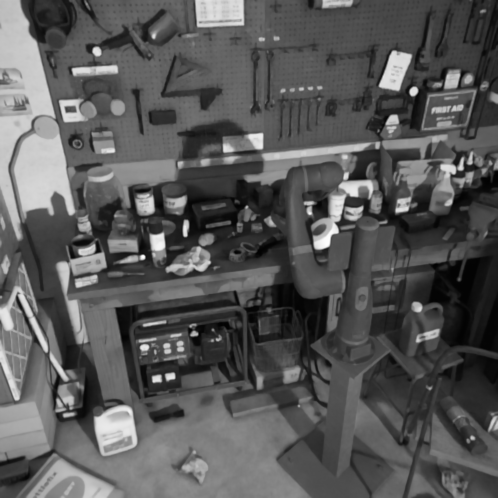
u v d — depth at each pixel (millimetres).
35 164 2687
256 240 2620
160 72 2541
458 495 2519
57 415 2926
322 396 3015
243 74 2629
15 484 2614
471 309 2980
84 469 2664
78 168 2718
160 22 2341
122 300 2384
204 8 2413
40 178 2731
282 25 2544
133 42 2446
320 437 2780
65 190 2794
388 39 2697
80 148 2625
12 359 2449
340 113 2858
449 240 2609
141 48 2388
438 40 2757
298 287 2021
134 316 2797
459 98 2859
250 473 2628
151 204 2811
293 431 2824
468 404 2981
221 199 2799
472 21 2744
